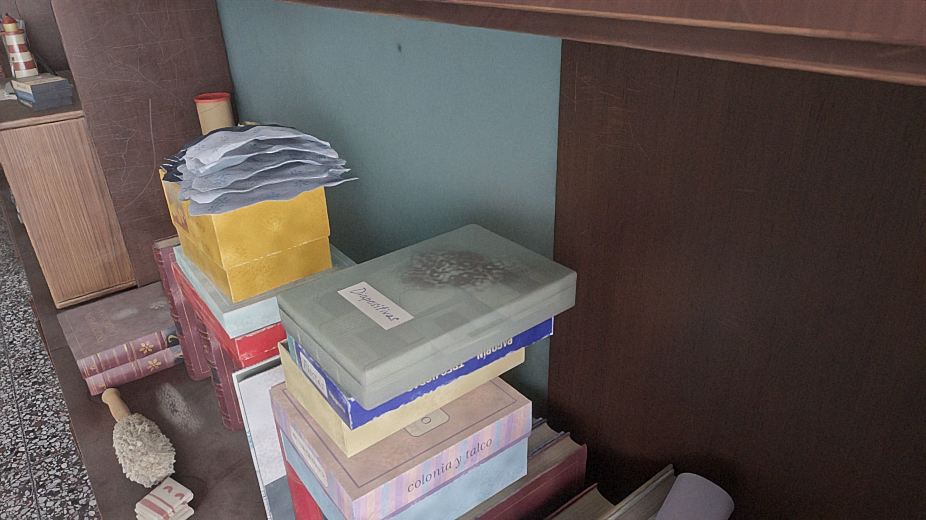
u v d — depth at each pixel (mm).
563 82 540
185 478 939
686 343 519
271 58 1083
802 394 448
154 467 887
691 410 537
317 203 711
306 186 652
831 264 404
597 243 566
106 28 1118
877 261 381
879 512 429
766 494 501
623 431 616
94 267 1348
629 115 495
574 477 609
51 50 1683
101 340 1127
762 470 497
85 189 1286
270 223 682
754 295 455
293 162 710
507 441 531
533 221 655
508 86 622
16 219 1873
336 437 487
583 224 573
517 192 661
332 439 499
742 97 417
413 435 502
